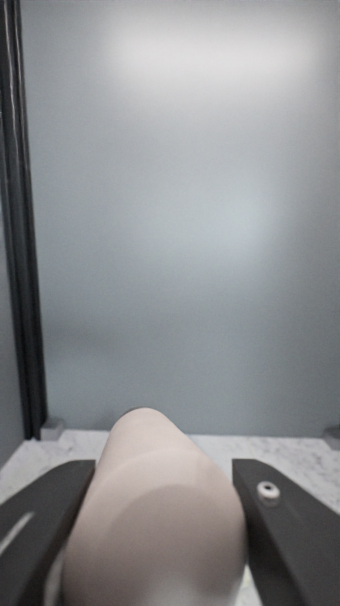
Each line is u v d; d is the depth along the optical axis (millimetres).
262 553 60
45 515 61
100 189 457
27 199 446
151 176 453
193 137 439
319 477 470
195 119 433
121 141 440
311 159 448
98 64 415
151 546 60
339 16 402
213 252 483
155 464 67
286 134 439
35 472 453
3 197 422
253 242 479
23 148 428
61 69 417
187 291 499
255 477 78
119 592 56
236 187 457
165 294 500
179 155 446
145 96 426
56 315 509
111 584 56
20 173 420
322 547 52
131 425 107
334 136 440
